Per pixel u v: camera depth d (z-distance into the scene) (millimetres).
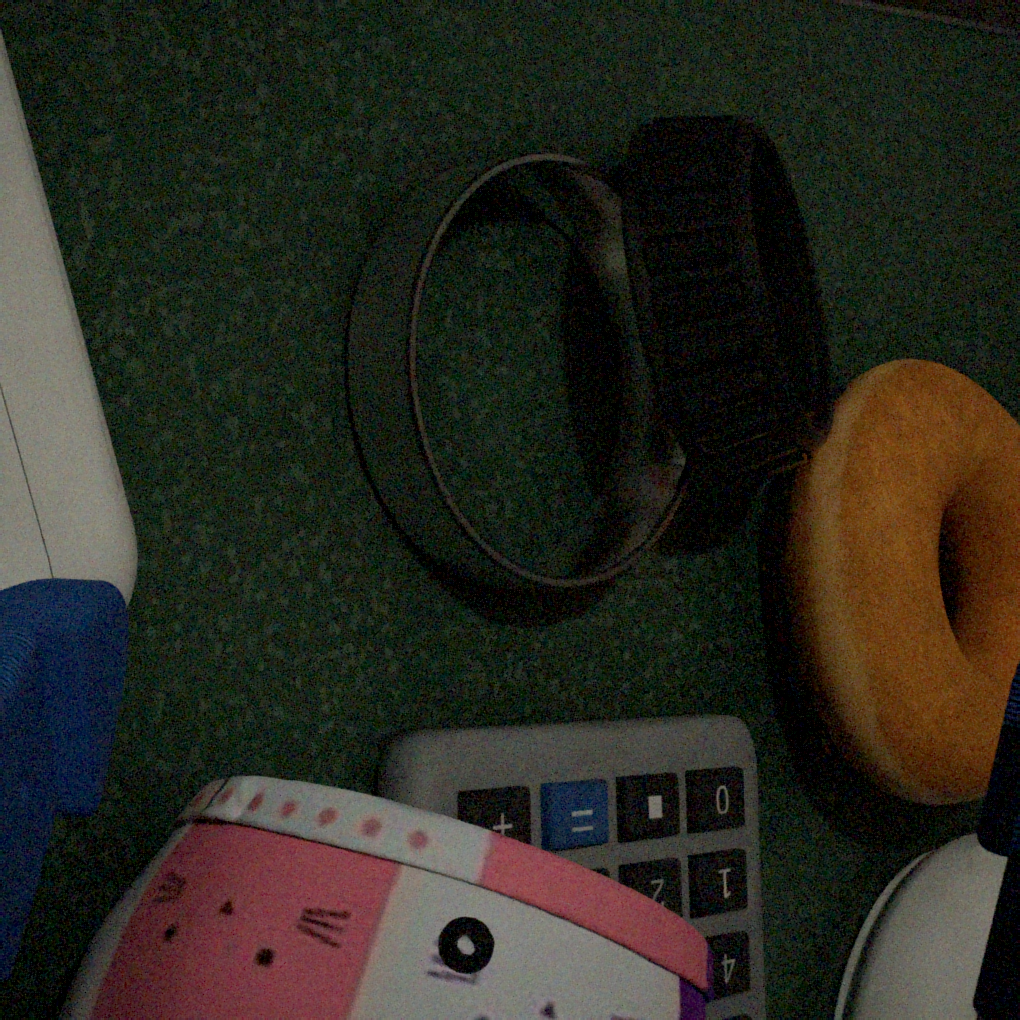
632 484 377
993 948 84
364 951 235
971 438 414
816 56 441
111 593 94
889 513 394
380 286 326
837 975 437
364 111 336
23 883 87
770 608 422
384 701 336
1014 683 89
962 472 414
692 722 382
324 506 327
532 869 244
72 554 160
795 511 405
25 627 87
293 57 324
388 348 322
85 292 292
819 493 400
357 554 332
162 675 301
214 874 248
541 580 341
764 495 421
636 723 370
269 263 319
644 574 390
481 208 357
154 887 257
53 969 285
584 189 360
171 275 304
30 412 158
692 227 341
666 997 252
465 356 353
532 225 367
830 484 399
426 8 348
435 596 346
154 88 303
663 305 338
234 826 254
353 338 328
